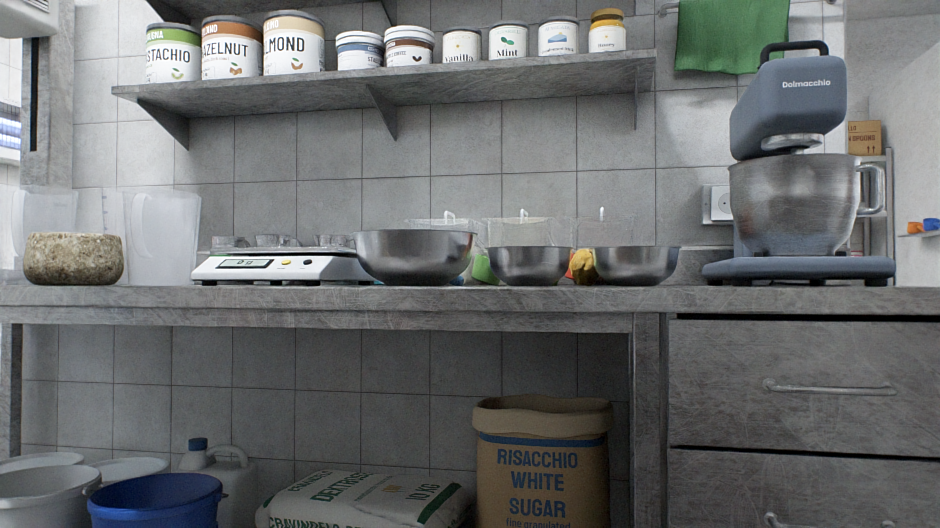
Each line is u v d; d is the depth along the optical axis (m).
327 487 1.584
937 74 3.919
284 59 1.684
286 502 1.506
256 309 1.212
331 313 1.181
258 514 1.524
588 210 1.740
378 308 1.117
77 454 1.966
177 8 1.920
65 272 1.311
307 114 1.913
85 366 2.047
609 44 1.545
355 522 1.445
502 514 1.481
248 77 1.655
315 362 1.889
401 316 1.154
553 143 1.764
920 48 4.935
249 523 1.770
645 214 1.710
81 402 2.046
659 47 1.713
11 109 3.227
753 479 1.011
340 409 1.870
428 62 1.671
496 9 1.805
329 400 1.878
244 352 1.936
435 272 1.178
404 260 1.152
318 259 1.283
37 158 1.892
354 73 1.596
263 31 1.813
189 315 1.240
